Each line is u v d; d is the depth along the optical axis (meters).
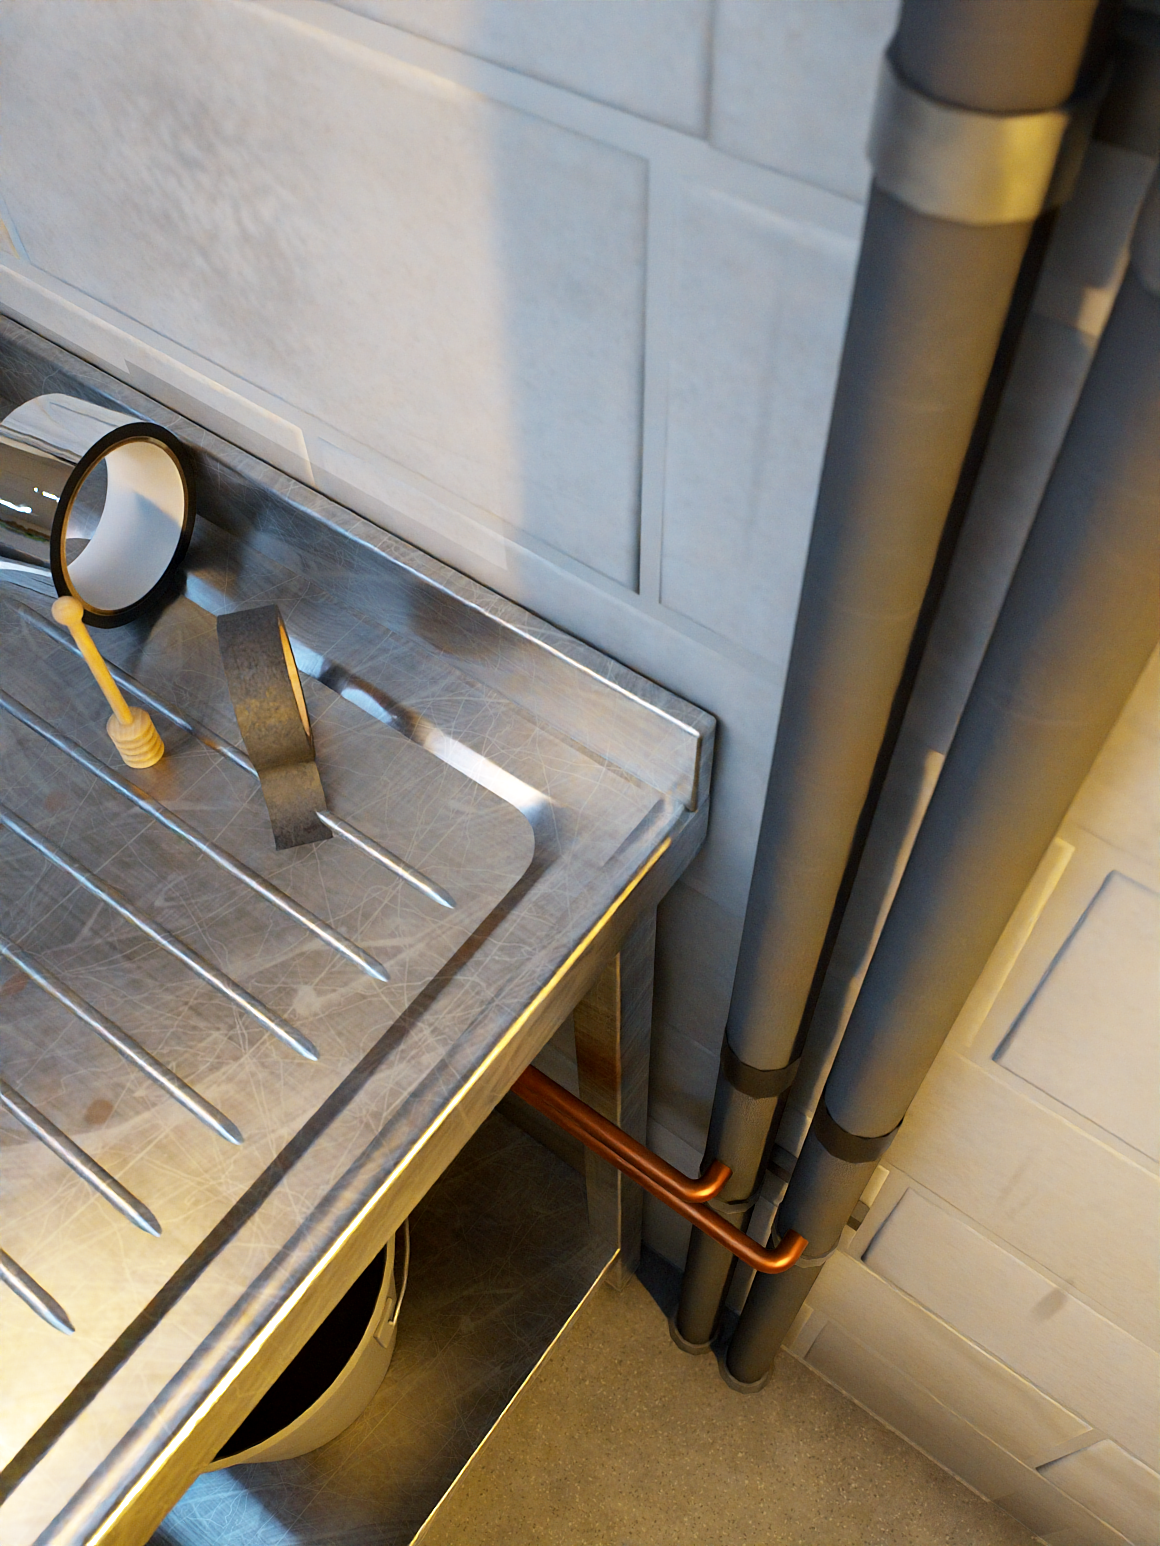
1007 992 0.578
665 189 0.385
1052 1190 0.687
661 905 0.742
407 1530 1.052
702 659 0.543
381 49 0.416
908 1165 0.784
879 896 0.587
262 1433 1.090
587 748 0.623
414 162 0.440
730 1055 0.684
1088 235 0.313
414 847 0.603
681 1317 1.247
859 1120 0.634
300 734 0.586
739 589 0.492
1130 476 0.287
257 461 0.654
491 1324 1.137
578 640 0.585
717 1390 1.286
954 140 0.256
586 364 0.457
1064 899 0.505
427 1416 1.098
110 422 0.619
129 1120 0.534
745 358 0.408
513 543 0.572
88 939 0.581
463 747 0.627
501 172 0.418
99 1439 0.462
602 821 0.601
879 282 0.294
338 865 0.599
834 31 0.317
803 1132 0.853
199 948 0.577
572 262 0.426
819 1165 0.714
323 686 0.658
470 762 0.625
